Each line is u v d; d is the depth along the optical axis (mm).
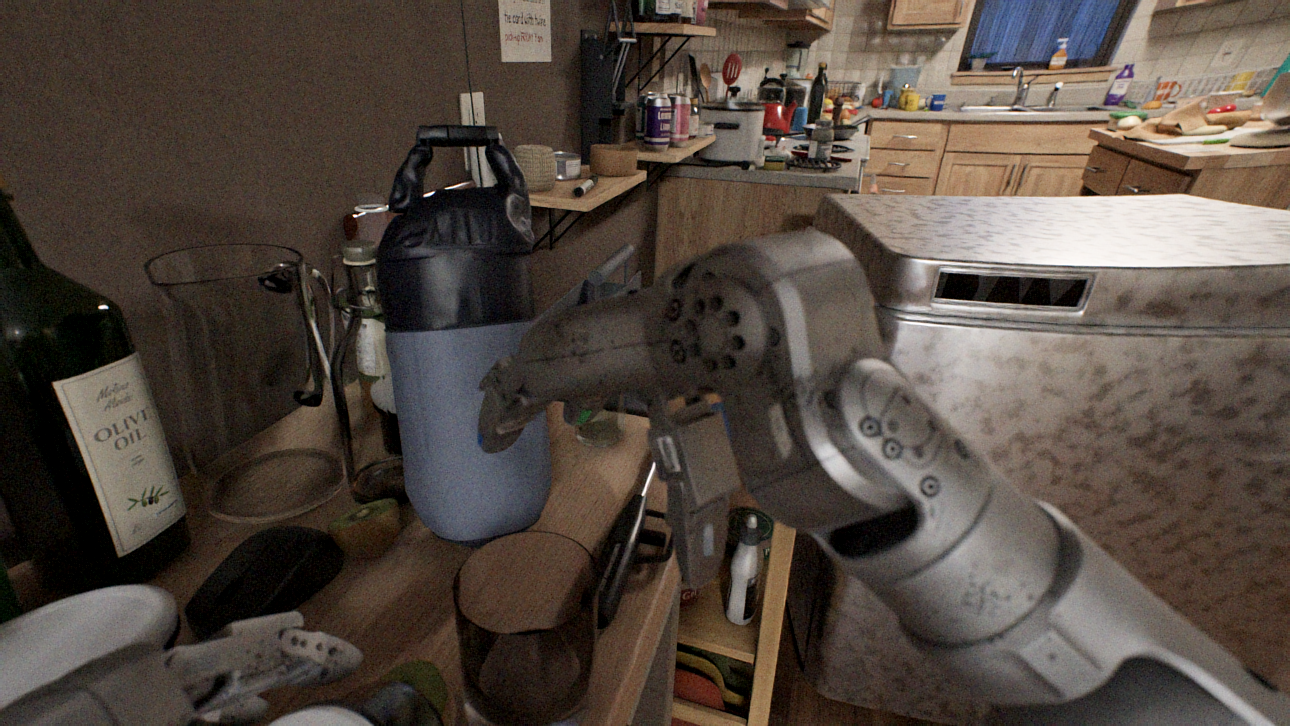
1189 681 215
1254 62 4473
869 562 217
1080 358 1077
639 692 624
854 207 1423
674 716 1057
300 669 327
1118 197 1535
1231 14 4423
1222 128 2798
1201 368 1077
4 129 566
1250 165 2419
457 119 1097
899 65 4890
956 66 4800
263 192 763
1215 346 1062
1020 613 210
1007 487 221
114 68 620
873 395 207
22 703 248
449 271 480
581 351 277
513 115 1269
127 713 252
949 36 4750
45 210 588
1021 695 216
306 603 506
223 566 499
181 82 668
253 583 484
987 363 1098
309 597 510
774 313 214
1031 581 210
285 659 315
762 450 221
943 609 215
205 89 689
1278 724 206
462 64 1090
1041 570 211
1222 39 4462
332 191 859
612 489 643
